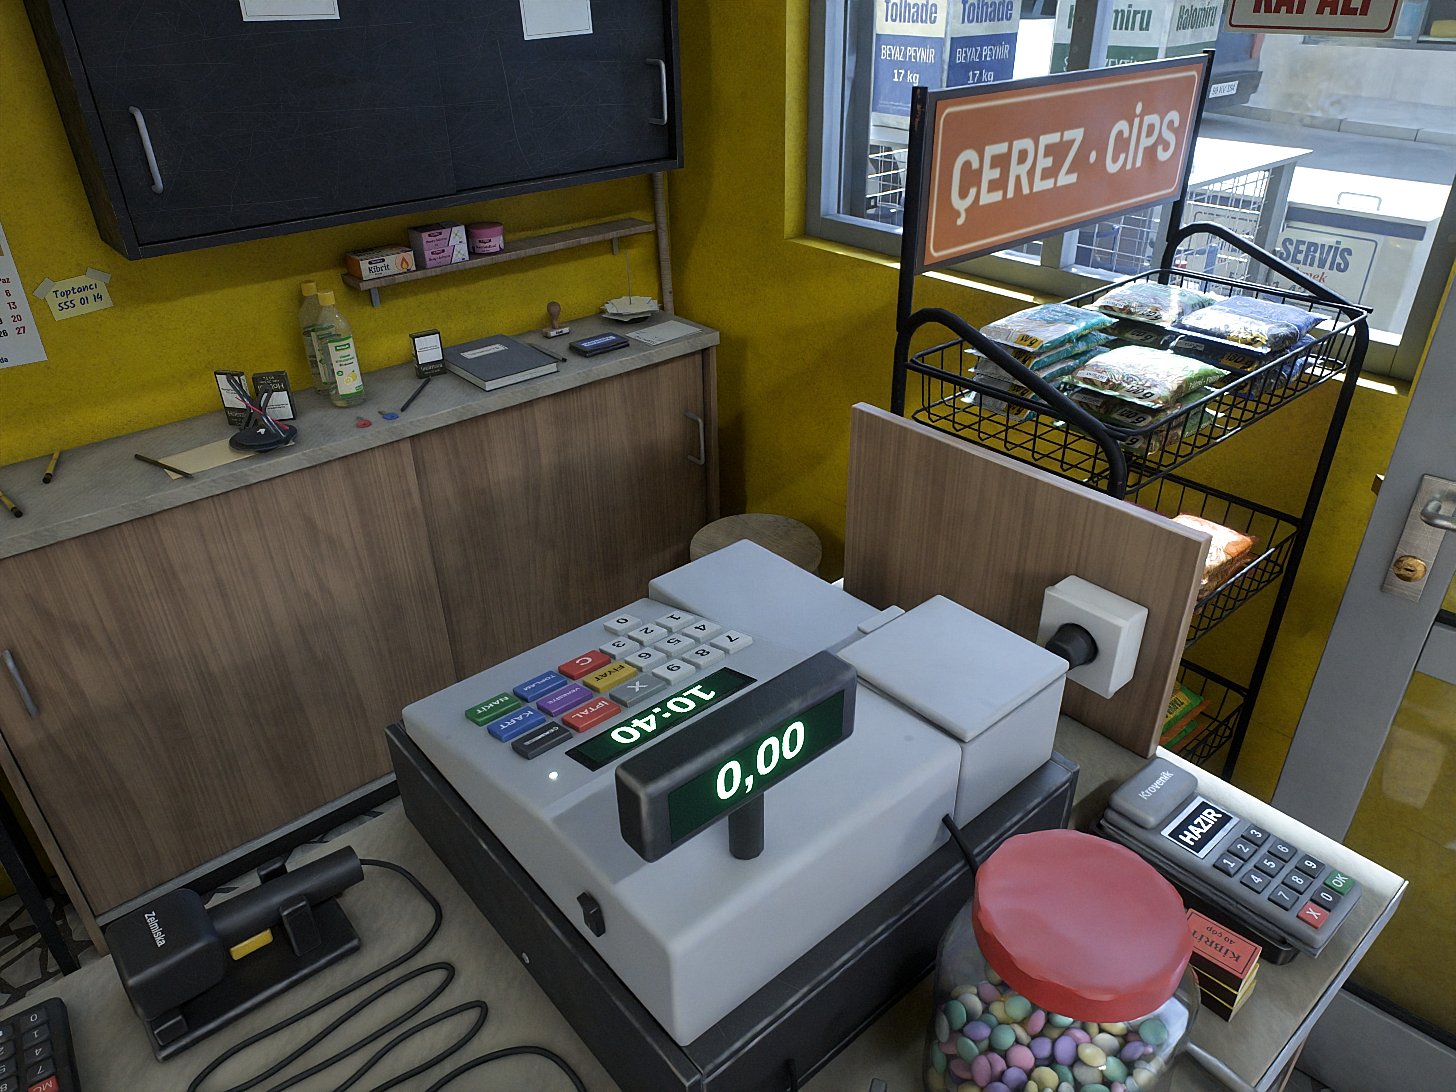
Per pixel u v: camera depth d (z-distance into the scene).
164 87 1.469
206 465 1.661
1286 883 0.762
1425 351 1.277
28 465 1.678
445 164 1.786
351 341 1.828
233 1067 0.697
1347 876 0.770
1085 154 1.206
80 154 1.534
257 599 1.771
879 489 1.098
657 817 0.516
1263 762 1.660
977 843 0.724
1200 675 1.696
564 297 2.273
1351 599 1.265
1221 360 1.187
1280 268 1.328
